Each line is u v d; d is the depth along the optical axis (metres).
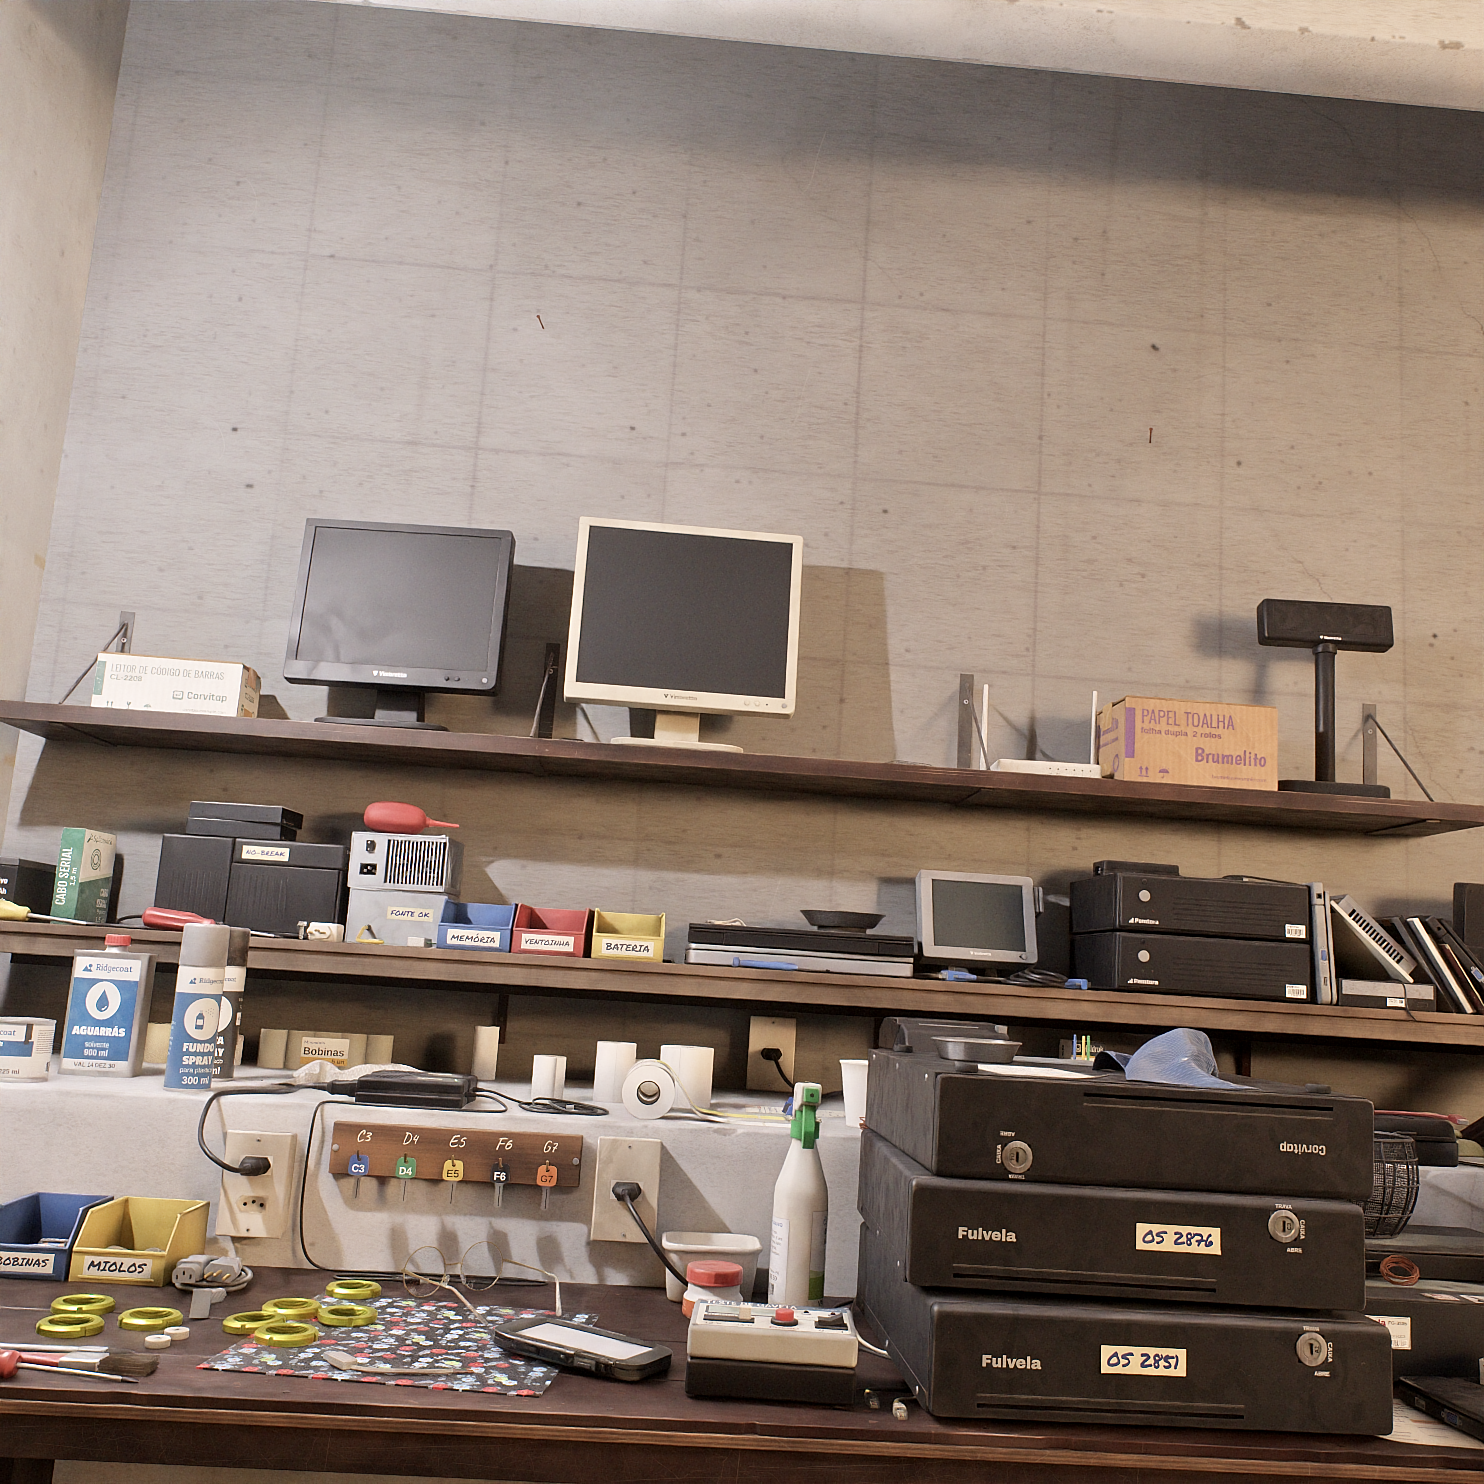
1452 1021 2.137
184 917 2.072
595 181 2.597
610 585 2.337
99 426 2.469
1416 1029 2.138
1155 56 2.170
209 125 2.571
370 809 2.271
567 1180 1.701
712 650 2.327
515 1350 1.335
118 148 2.554
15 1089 1.694
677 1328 1.499
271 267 2.535
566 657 2.451
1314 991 2.172
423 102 2.603
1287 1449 1.219
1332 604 2.417
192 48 2.594
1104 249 2.634
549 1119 1.725
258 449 2.479
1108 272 2.627
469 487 2.490
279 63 2.599
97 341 2.494
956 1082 1.300
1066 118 2.673
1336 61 2.155
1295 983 2.160
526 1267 1.605
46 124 2.319
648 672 2.307
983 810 2.450
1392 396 2.620
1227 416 2.595
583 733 2.432
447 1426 1.180
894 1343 1.390
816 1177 1.585
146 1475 1.635
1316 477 2.586
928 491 2.538
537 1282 1.674
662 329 2.559
